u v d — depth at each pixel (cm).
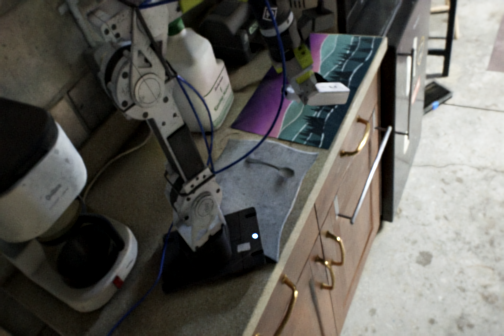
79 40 97.7
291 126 97.9
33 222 62.6
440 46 246.3
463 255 159.2
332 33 128.5
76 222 72.5
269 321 83.4
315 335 115.5
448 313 146.9
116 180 103.3
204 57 94.8
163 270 79.2
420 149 199.2
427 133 204.6
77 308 77.9
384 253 168.9
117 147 111.1
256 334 78.7
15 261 80.5
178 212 67.9
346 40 115.3
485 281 150.5
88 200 101.2
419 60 153.4
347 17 123.4
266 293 72.9
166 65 52.5
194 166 63.3
